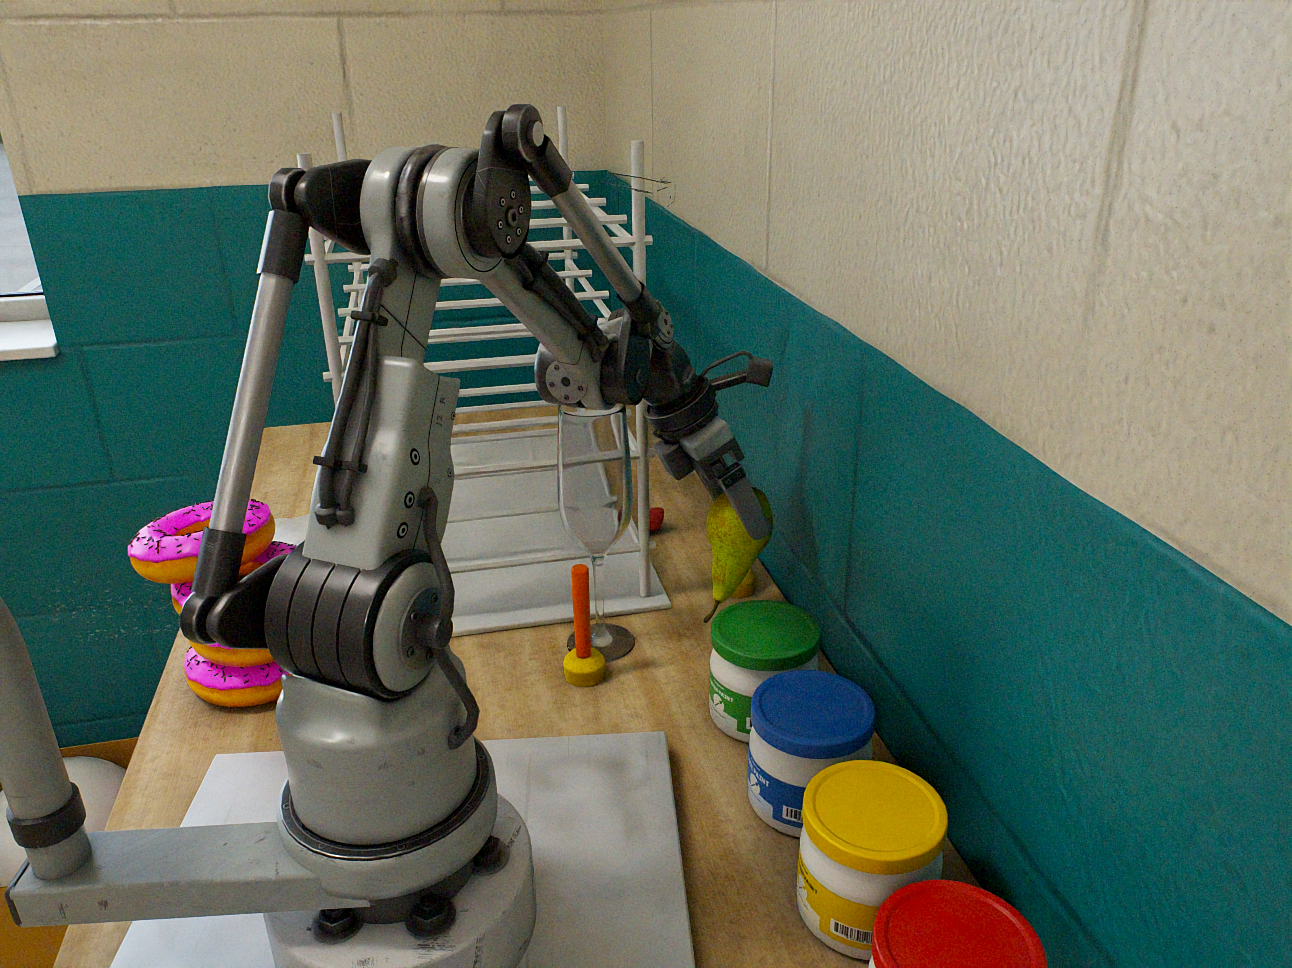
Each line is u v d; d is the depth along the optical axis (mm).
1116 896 484
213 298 1533
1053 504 501
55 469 1585
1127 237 428
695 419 772
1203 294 390
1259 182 358
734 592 918
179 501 1649
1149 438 428
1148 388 425
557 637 864
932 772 667
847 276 718
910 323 631
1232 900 408
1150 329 420
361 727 461
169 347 1548
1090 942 509
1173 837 439
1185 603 417
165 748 737
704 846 641
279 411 1625
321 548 462
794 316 831
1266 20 348
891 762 711
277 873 485
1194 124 385
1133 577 447
